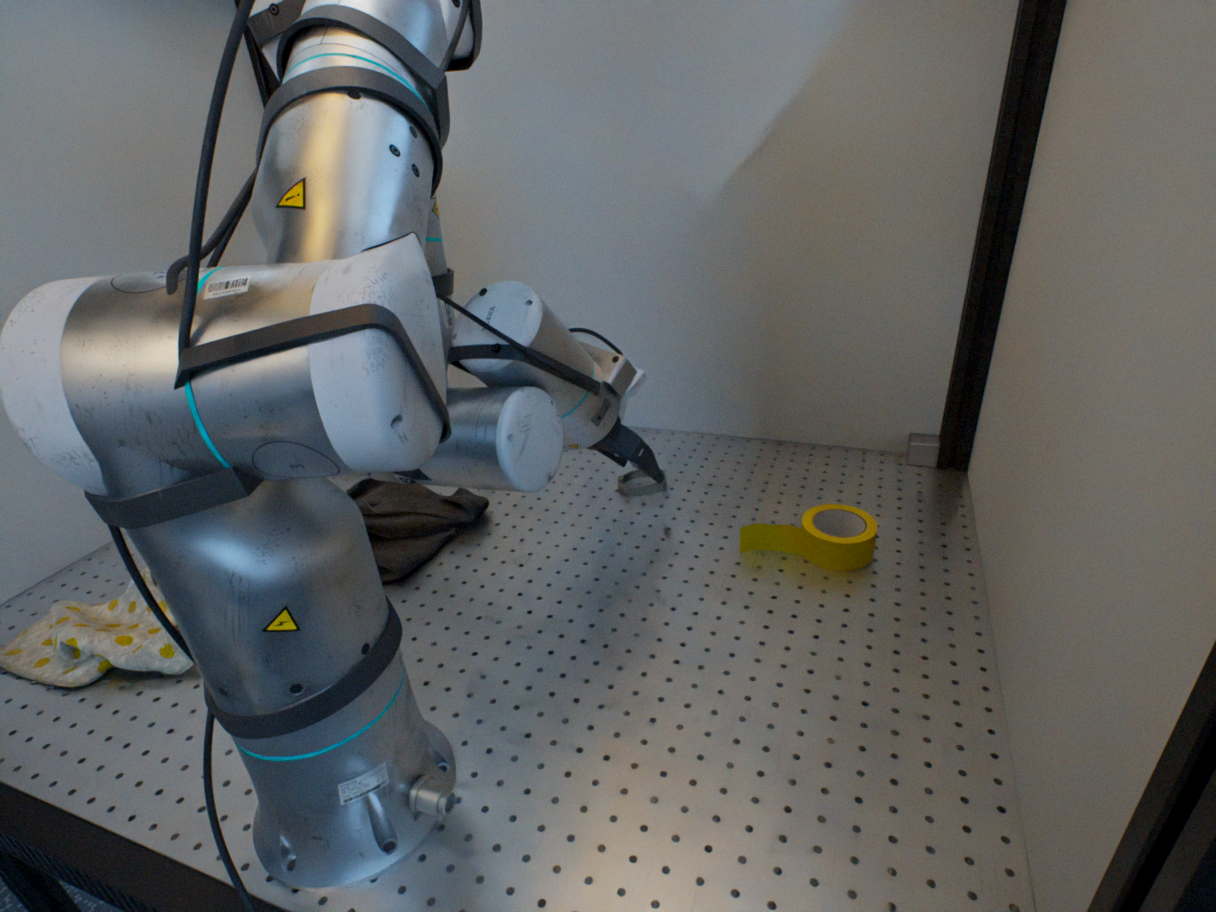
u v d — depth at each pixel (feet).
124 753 2.008
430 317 1.309
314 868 1.597
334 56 1.393
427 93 1.525
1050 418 1.824
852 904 1.496
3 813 1.865
